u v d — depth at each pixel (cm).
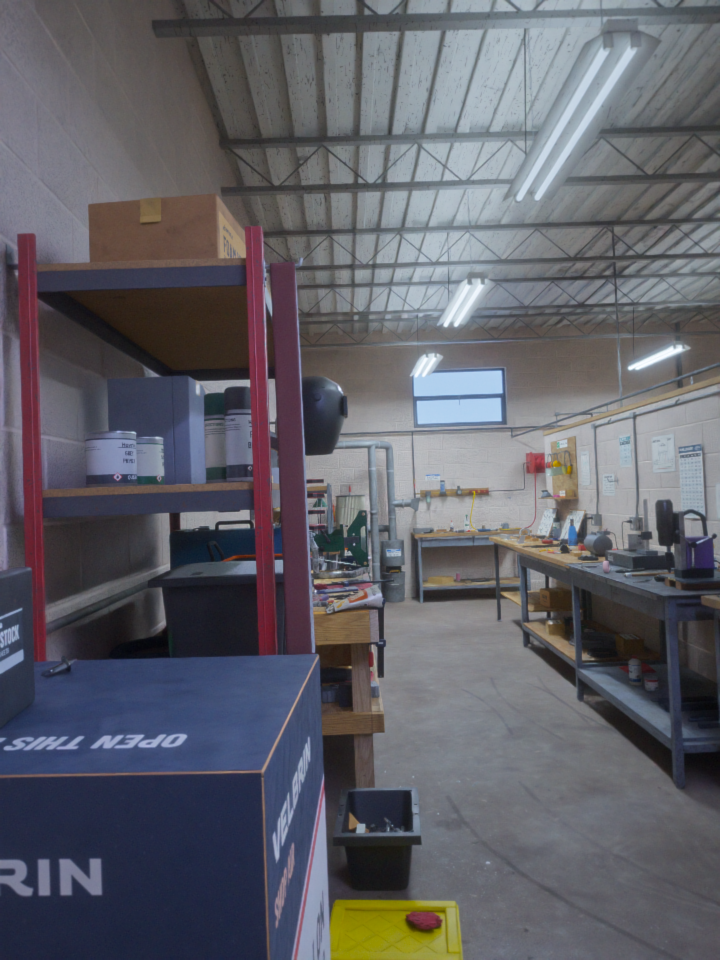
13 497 148.8
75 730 74.7
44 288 145.9
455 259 685.2
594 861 267.0
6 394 147.3
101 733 73.4
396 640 681.6
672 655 328.5
